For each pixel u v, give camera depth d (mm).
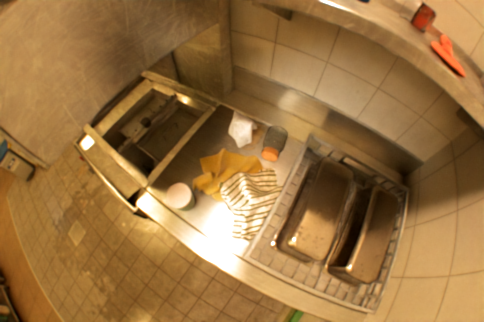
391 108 508
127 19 285
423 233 380
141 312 993
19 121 173
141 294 1077
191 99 995
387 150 628
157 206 606
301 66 618
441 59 162
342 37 447
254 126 719
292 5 238
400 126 528
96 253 1205
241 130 711
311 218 474
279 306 1068
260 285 480
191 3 400
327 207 488
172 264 1231
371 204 486
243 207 604
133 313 977
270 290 471
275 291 468
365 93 540
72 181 1541
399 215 517
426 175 493
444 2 159
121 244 1278
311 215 478
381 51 399
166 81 963
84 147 838
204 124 804
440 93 338
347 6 203
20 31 109
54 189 1474
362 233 442
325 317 406
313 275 488
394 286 366
